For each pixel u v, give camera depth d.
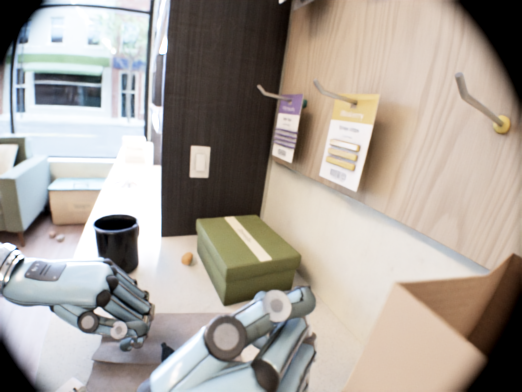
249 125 0.619
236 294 0.442
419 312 0.072
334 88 0.429
